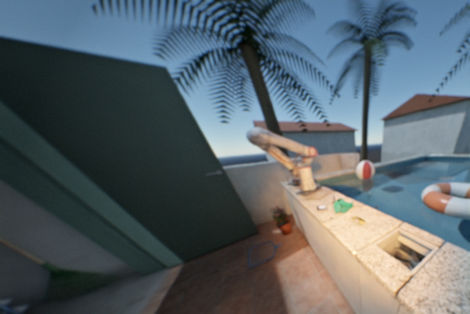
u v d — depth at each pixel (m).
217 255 1.724
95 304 1.239
